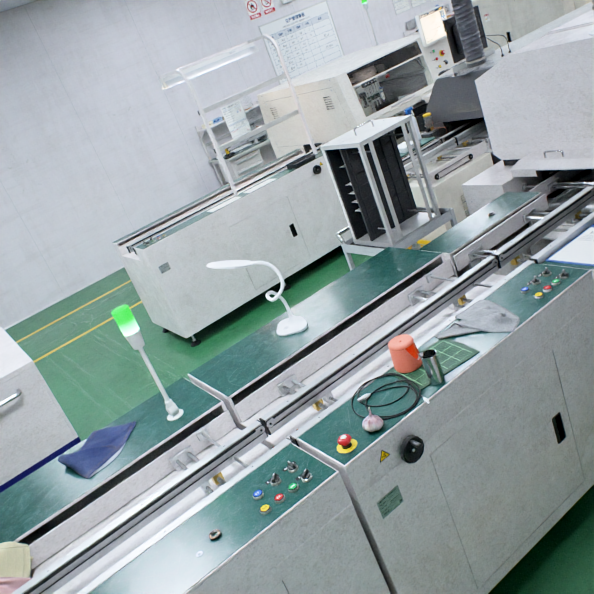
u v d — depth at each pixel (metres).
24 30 7.385
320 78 5.620
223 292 5.258
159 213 8.530
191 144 8.633
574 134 3.132
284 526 1.683
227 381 2.452
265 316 5.260
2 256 7.591
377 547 1.882
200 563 1.624
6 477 3.193
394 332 2.357
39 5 7.432
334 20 9.539
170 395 2.518
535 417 2.183
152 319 5.713
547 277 2.289
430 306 2.434
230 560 1.609
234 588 1.627
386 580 1.969
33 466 3.256
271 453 1.937
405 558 1.942
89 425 4.632
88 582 1.890
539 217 2.968
